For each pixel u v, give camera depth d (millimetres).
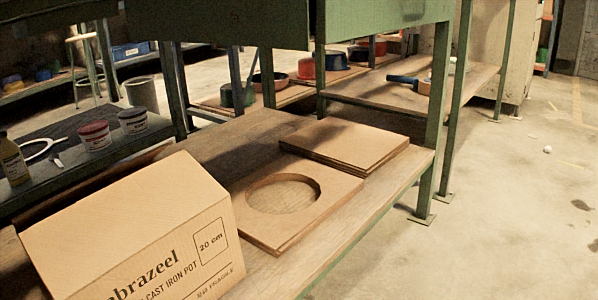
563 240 1080
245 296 575
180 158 539
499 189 1373
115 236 410
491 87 2099
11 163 941
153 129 1378
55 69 2589
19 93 2142
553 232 1120
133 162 524
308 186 886
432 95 997
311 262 651
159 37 658
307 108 2217
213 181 534
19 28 1104
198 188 514
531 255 1028
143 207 455
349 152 984
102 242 397
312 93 2004
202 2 543
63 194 424
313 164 937
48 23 1066
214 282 551
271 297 575
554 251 1036
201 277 523
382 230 1164
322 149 1002
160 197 477
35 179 1018
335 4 443
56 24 1095
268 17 478
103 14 1248
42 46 2673
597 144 1773
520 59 1923
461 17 1010
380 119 2044
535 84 2878
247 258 658
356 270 1004
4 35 2314
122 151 1230
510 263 1003
